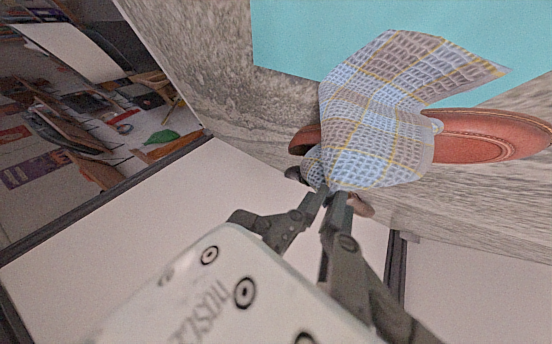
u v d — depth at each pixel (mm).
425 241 424
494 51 96
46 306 328
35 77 1747
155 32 266
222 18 176
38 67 1719
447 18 94
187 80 362
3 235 780
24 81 1464
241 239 51
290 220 64
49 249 392
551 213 169
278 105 260
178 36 243
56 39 483
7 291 337
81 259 386
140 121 1496
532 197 165
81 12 1437
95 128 1378
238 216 76
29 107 1329
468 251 337
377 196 360
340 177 85
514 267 272
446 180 207
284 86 216
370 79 140
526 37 86
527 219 192
